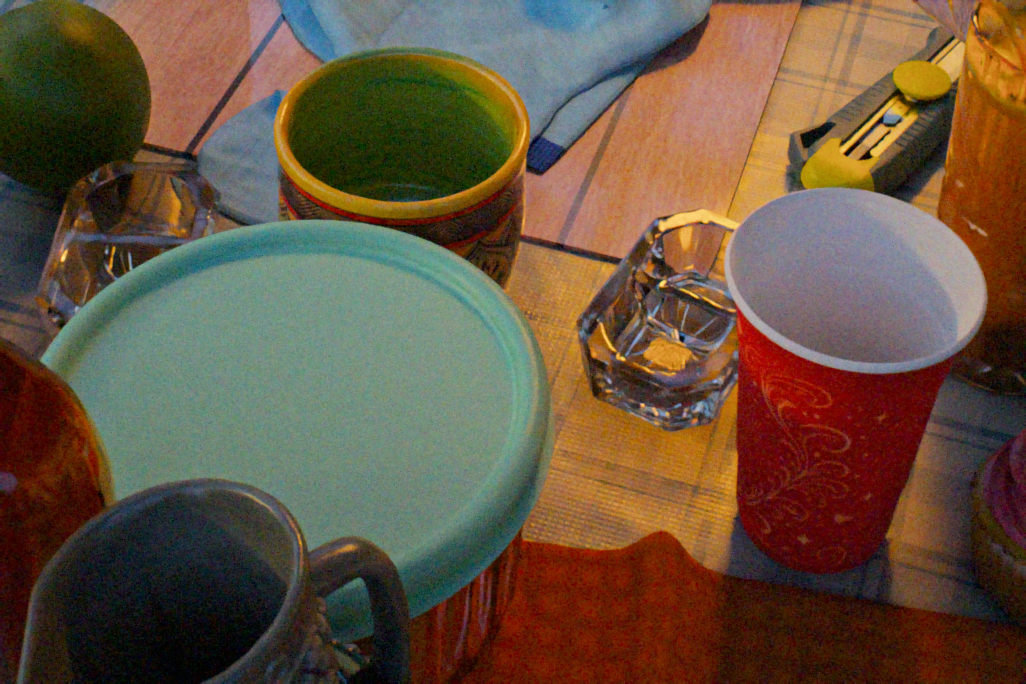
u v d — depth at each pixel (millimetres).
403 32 900
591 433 728
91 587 490
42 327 760
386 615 513
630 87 883
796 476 652
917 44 919
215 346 642
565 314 775
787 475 654
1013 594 658
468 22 906
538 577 674
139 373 633
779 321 686
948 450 728
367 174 785
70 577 484
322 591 492
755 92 883
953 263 654
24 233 800
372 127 775
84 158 788
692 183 834
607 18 901
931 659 655
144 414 620
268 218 809
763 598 670
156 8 917
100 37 791
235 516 493
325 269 669
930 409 647
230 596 509
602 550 682
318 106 752
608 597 667
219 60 888
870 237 673
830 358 608
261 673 451
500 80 745
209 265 671
